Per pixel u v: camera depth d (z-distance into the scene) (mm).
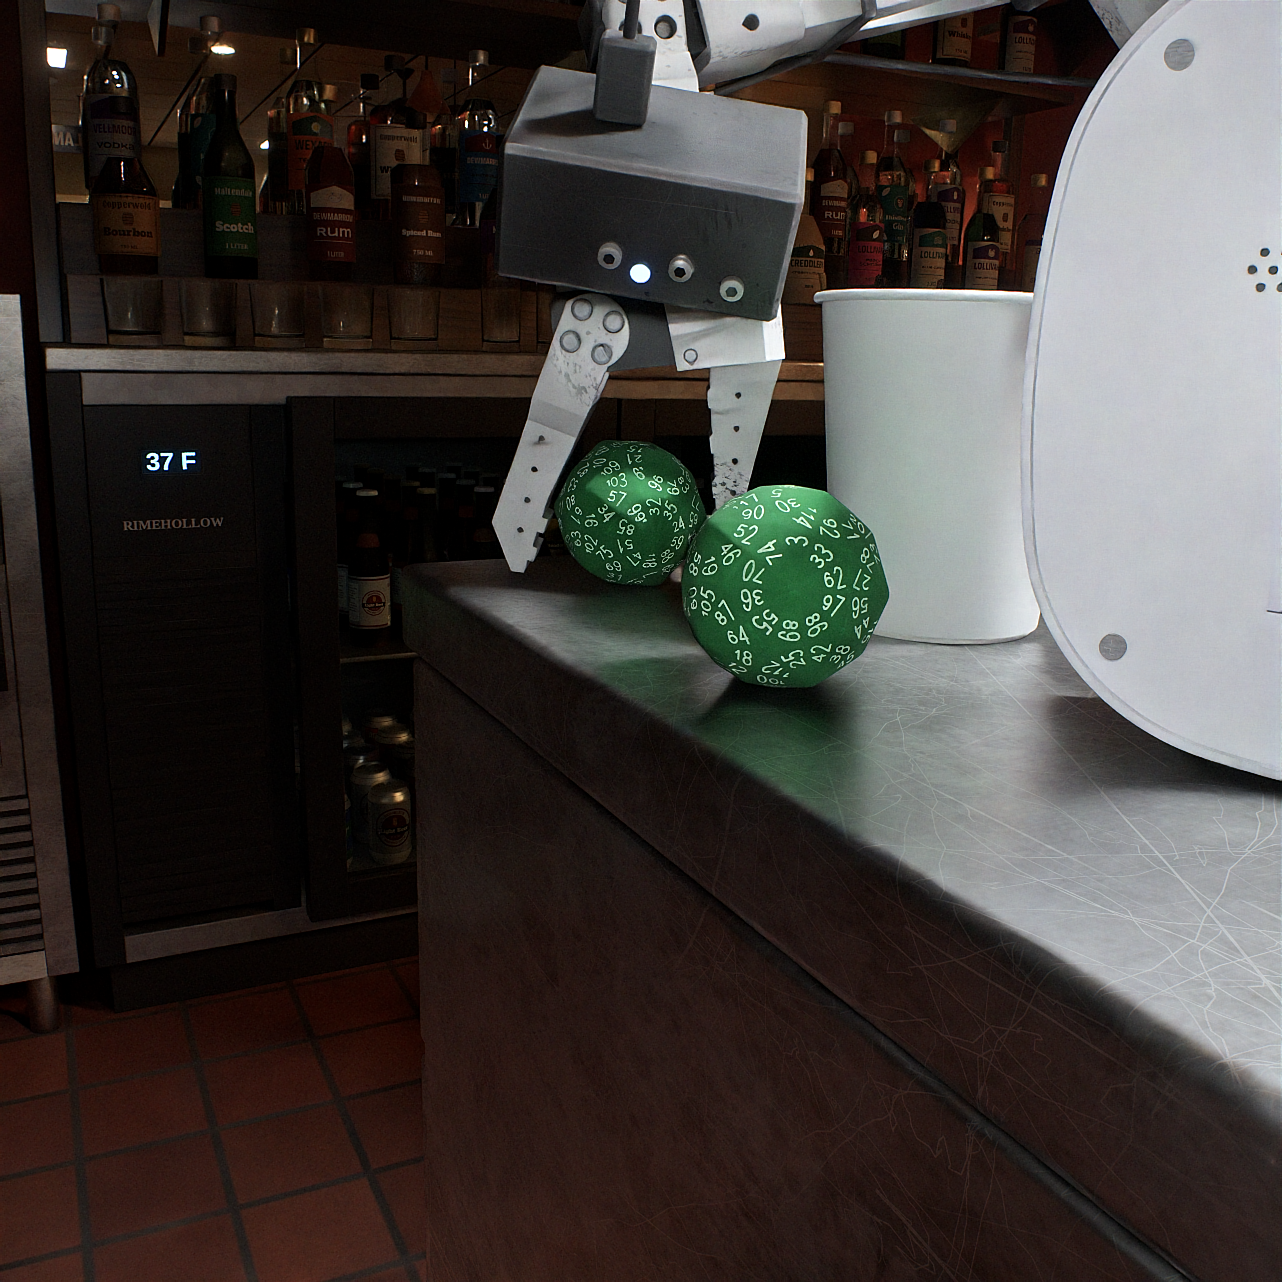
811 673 263
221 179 1770
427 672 398
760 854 217
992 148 2598
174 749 1584
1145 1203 142
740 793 221
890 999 185
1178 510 219
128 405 1466
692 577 266
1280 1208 125
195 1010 1693
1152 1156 141
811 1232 211
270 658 1615
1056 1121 155
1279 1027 140
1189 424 215
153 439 1487
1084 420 224
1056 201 217
